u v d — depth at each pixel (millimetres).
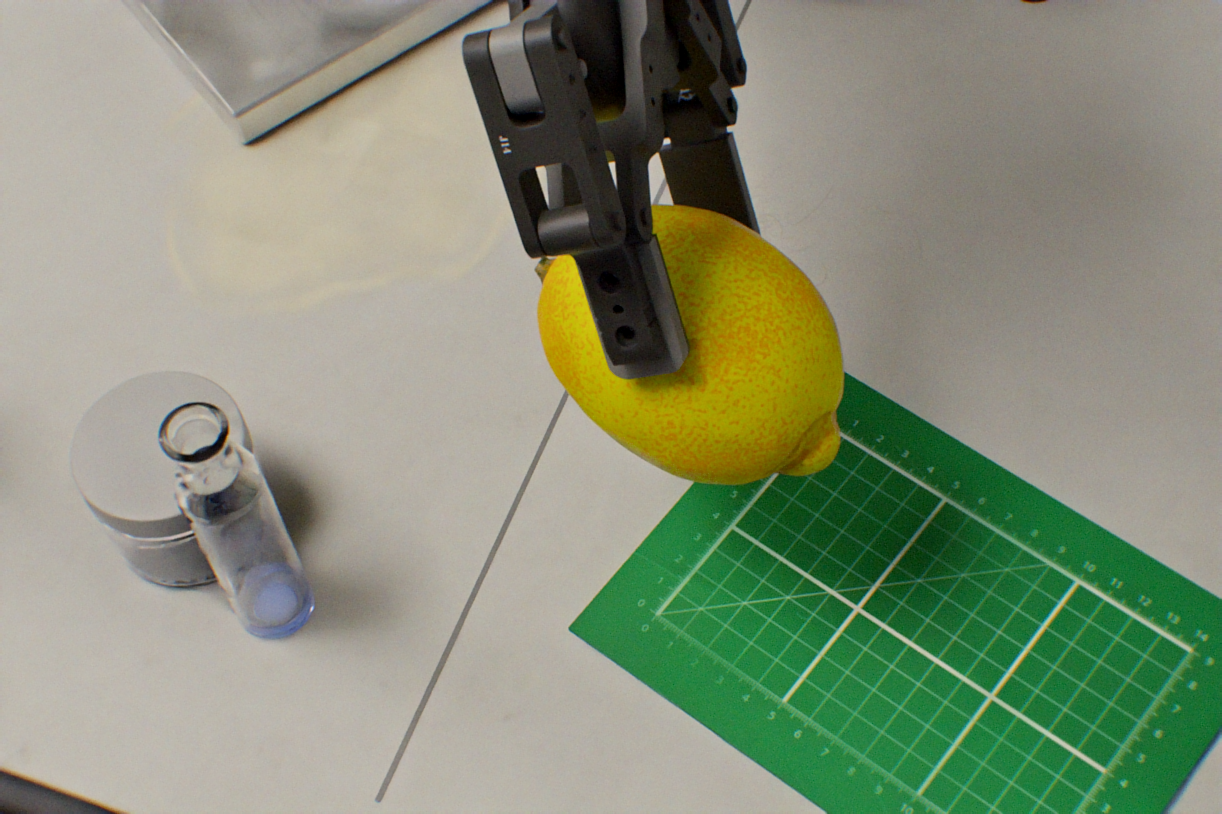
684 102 605
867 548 667
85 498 642
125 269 749
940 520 671
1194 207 731
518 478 693
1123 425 688
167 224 758
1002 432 690
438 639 664
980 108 761
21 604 681
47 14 815
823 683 644
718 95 596
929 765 628
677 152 608
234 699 658
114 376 725
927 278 723
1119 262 722
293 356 724
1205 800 621
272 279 741
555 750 642
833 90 770
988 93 764
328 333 728
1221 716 630
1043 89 763
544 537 681
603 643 656
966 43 777
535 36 490
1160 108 755
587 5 515
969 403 696
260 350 727
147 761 649
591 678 654
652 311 541
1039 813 618
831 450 583
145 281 745
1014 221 734
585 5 515
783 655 650
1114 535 664
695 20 570
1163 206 733
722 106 598
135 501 639
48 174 774
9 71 801
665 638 656
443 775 640
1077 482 678
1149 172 741
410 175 761
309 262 744
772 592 661
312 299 735
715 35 584
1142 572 657
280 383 719
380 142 770
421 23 783
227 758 648
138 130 782
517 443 700
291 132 775
